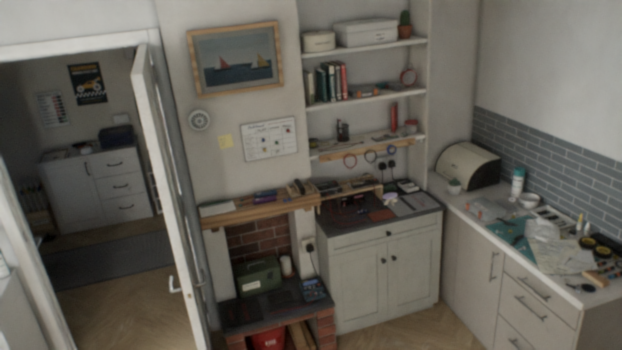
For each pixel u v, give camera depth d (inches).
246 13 89.57
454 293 119.25
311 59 106.86
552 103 99.20
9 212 98.25
